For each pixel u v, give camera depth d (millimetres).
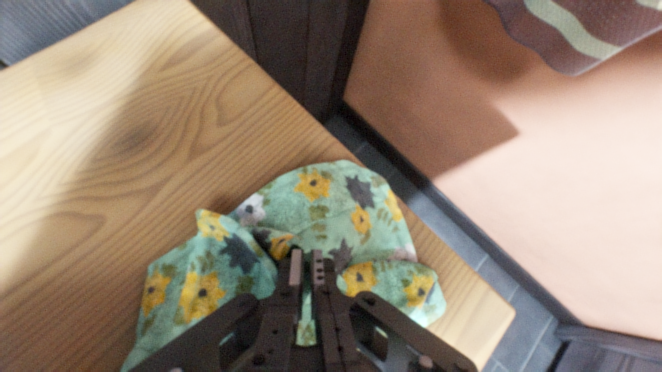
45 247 238
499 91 644
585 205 693
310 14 568
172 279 232
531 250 951
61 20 280
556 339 1092
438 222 1143
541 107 603
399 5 670
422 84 787
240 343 141
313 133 296
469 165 878
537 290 1066
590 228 729
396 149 1098
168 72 290
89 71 279
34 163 252
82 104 270
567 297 992
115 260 242
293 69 671
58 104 268
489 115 705
